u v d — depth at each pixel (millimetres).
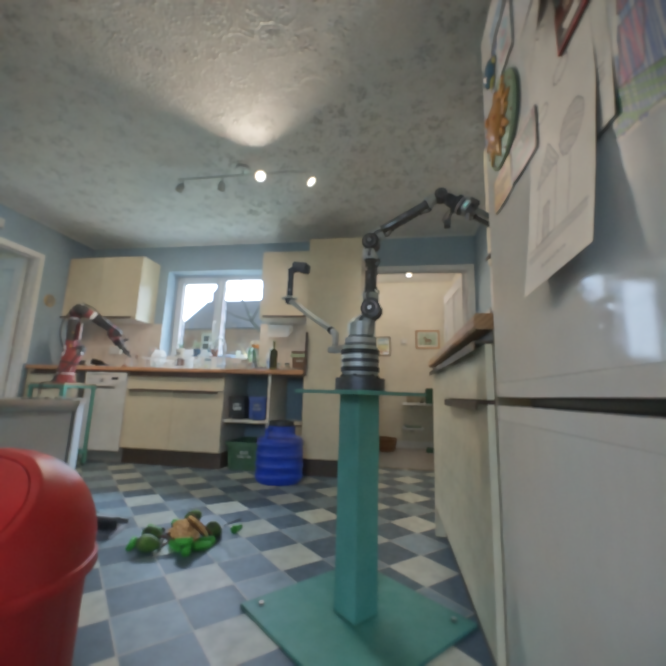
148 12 1696
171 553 1602
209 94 2154
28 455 577
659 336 316
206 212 3581
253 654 1001
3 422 1892
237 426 3721
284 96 2151
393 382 5321
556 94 517
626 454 361
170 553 1602
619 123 373
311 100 2174
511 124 690
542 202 543
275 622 1122
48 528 515
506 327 747
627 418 360
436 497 1872
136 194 3290
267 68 1969
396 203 3302
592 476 423
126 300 4075
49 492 541
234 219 3708
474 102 2150
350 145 2555
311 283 3458
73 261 4283
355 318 1323
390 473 3413
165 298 4352
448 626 1130
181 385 3485
